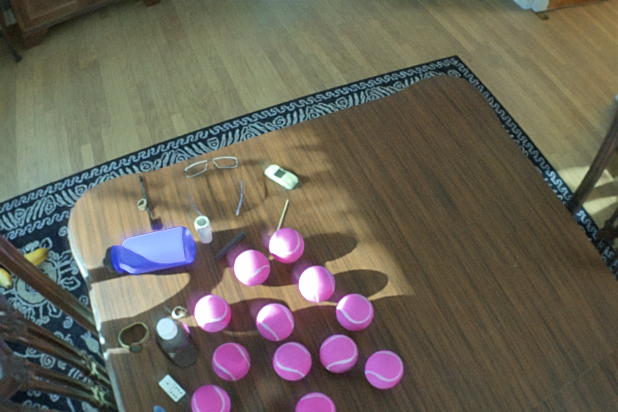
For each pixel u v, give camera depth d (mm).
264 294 984
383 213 1089
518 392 858
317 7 2838
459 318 949
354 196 1114
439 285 991
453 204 1101
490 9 2877
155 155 2198
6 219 2009
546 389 857
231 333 938
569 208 1304
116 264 968
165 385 869
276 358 858
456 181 1137
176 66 2548
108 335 930
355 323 896
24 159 2211
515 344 913
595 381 857
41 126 2332
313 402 801
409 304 969
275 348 922
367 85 2440
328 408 800
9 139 2290
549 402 841
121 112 2365
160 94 2429
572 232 1055
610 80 2538
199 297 980
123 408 849
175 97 2413
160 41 2680
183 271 1012
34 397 1573
